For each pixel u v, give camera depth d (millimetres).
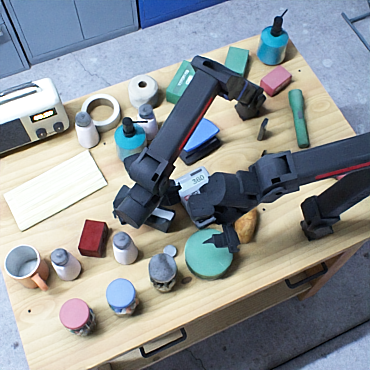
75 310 1035
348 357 1922
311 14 2715
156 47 2593
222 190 894
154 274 1072
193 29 2653
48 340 1105
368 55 2593
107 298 1048
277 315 1989
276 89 1391
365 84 2509
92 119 1323
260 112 1386
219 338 1945
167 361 1904
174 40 2616
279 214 1249
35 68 2519
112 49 2582
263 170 891
